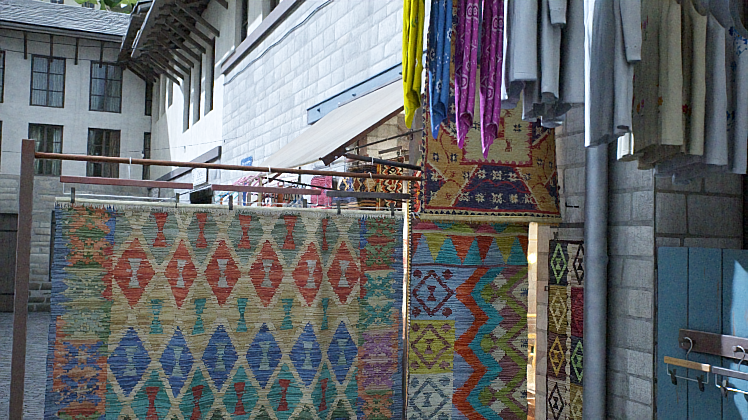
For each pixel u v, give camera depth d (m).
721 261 2.489
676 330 2.654
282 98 7.526
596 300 2.912
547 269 3.346
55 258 2.472
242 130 9.143
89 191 17.917
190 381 2.600
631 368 2.838
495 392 3.136
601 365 2.903
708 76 2.200
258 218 2.752
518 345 3.180
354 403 2.880
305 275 2.800
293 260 2.797
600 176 2.934
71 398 2.479
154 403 2.591
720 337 2.458
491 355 3.133
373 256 2.929
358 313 2.897
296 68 7.115
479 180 3.061
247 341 2.726
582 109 3.167
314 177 6.321
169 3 10.968
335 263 2.869
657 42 2.211
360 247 2.908
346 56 5.858
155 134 17.664
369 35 5.425
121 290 2.554
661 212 2.776
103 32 17.333
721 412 2.467
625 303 2.881
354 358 2.886
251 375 2.729
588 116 2.364
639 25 2.008
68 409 2.474
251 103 8.765
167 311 2.614
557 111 2.262
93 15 19.754
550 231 3.337
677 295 2.656
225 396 2.687
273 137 7.783
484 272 3.123
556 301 3.210
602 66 2.190
